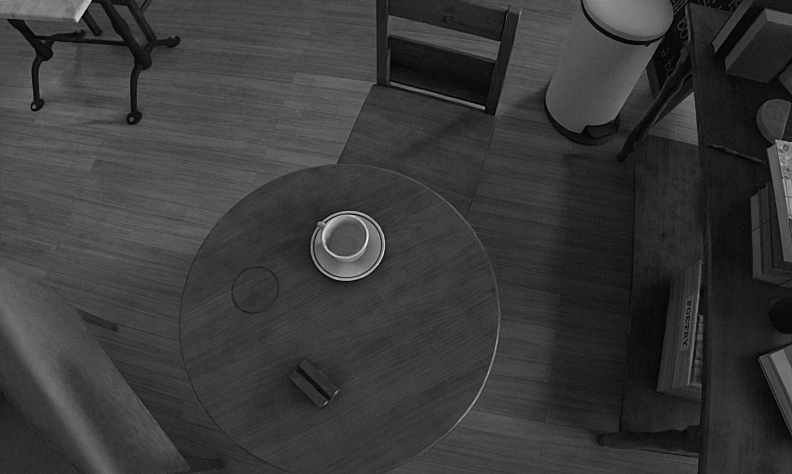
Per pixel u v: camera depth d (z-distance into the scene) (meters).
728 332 0.941
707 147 1.105
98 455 0.939
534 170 1.948
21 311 1.116
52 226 1.934
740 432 0.866
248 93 2.138
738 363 0.917
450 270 1.037
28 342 1.038
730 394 0.895
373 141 1.485
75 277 1.846
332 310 1.014
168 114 2.117
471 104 2.073
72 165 2.043
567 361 1.670
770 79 1.161
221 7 2.354
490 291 1.017
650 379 1.463
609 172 1.935
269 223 1.091
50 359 1.068
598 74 1.661
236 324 1.009
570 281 1.775
